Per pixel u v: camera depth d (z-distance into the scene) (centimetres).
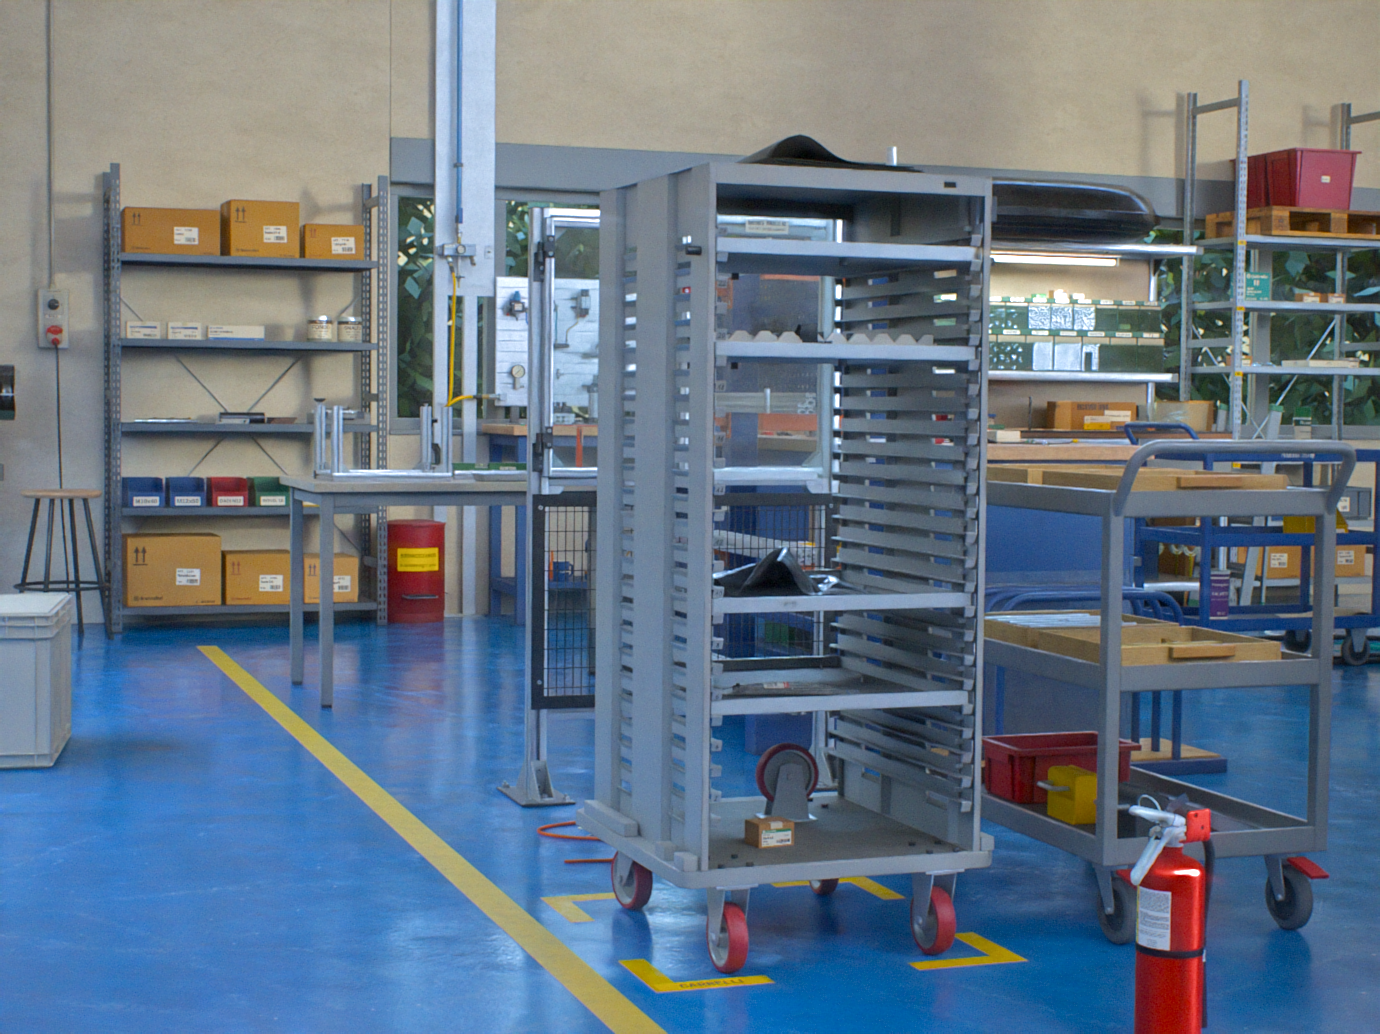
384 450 955.4
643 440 402.6
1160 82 1124.6
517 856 479.0
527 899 437.9
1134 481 407.1
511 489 717.8
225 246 945.6
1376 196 1171.9
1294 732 674.9
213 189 965.4
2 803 534.4
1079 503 409.1
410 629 947.6
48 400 946.6
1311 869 412.7
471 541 1010.0
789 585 412.1
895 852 394.0
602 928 414.5
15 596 632.8
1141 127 1122.3
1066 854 487.6
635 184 407.9
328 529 701.0
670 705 393.7
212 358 969.4
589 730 663.1
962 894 446.6
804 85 1057.9
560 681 777.9
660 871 385.2
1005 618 471.1
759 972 383.8
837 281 444.4
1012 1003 365.7
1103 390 1108.6
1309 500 412.8
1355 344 1147.8
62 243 945.0
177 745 626.1
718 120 1043.9
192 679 772.3
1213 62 1134.6
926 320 413.5
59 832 499.8
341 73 981.8
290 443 983.1
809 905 435.4
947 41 1082.4
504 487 716.9
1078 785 434.9
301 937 405.1
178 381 964.9
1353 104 1165.2
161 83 955.4
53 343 926.2
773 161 375.1
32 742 583.3
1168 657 412.5
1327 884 459.8
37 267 942.0
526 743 550.0
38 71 937.7
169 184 958.9
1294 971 388.4
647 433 400.5
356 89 984.4
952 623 401.0
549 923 418.0
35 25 936.3
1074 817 435.1
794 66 1055.6
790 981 378.0
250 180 970.7
